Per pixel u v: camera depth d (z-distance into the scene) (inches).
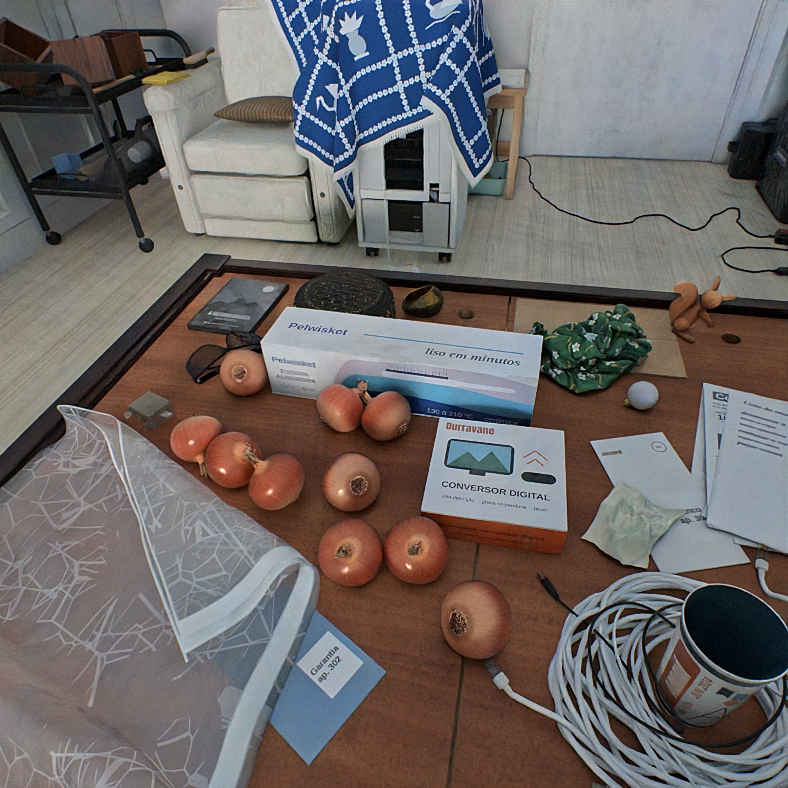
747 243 77.52
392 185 71.72
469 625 22.56
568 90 98.77
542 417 35.14
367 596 26.40
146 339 42.47
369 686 23.25
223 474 29.94
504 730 21.92
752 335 40.85
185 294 47.35
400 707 22.68
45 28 80.49
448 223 71.74
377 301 40.90
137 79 76.51
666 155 102.07
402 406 32.41
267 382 38.72
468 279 46.97
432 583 26.79
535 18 92.37
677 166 100.46
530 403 32.75
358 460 29.01
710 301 38.75
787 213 80.63
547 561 27.46
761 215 84.05
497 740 21.66
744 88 92.57
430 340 34.56
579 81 97.53
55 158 79.89
